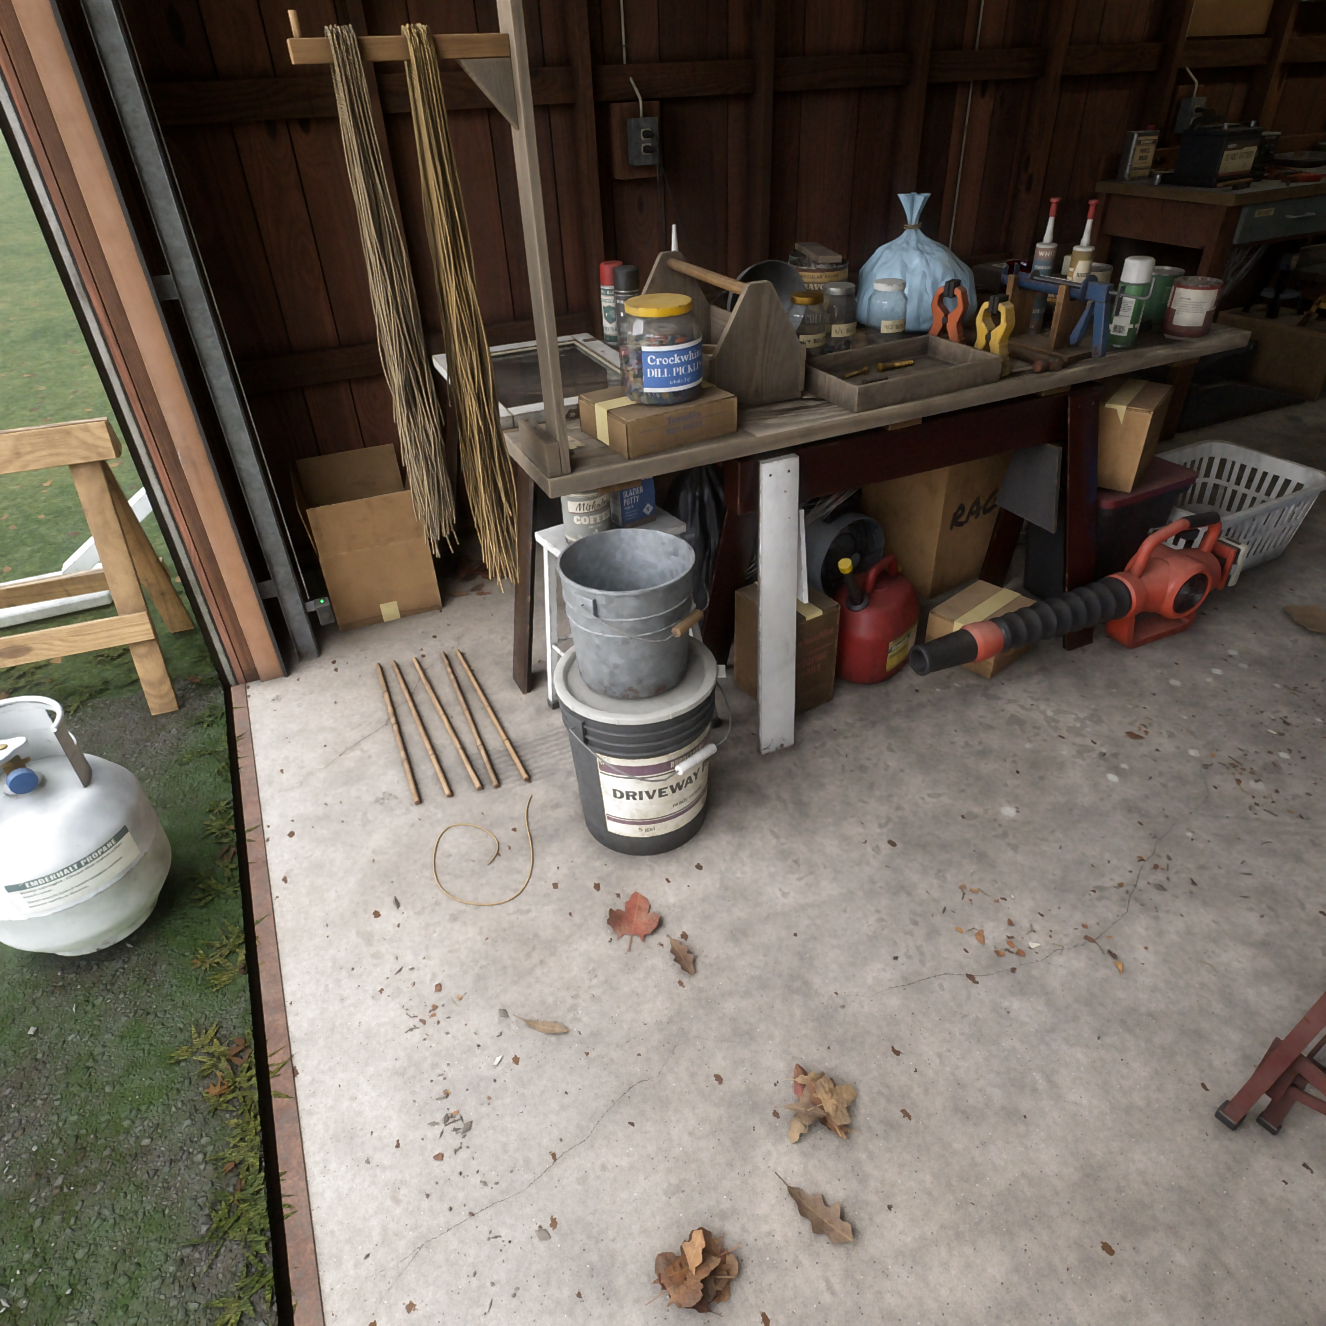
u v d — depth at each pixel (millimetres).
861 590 2180
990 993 1482
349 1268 1173
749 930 1608
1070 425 2063
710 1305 1123
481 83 1252
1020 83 3208
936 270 2230
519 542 2128
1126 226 3424
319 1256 1186
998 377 1945
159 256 2272
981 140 3252
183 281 1882
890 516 2574
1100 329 1983
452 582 2759
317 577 2819
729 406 1706
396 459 2747
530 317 2854
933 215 3323
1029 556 2512
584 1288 1144
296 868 1775
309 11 2230
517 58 1237
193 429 1965
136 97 1703
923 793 1891
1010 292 2121
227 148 2296
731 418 1722
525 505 2056
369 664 2387
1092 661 2277
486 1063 1410
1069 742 2013
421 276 2650
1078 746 2001
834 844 1777
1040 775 1925
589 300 2890
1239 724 2045
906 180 3109
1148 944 1552
